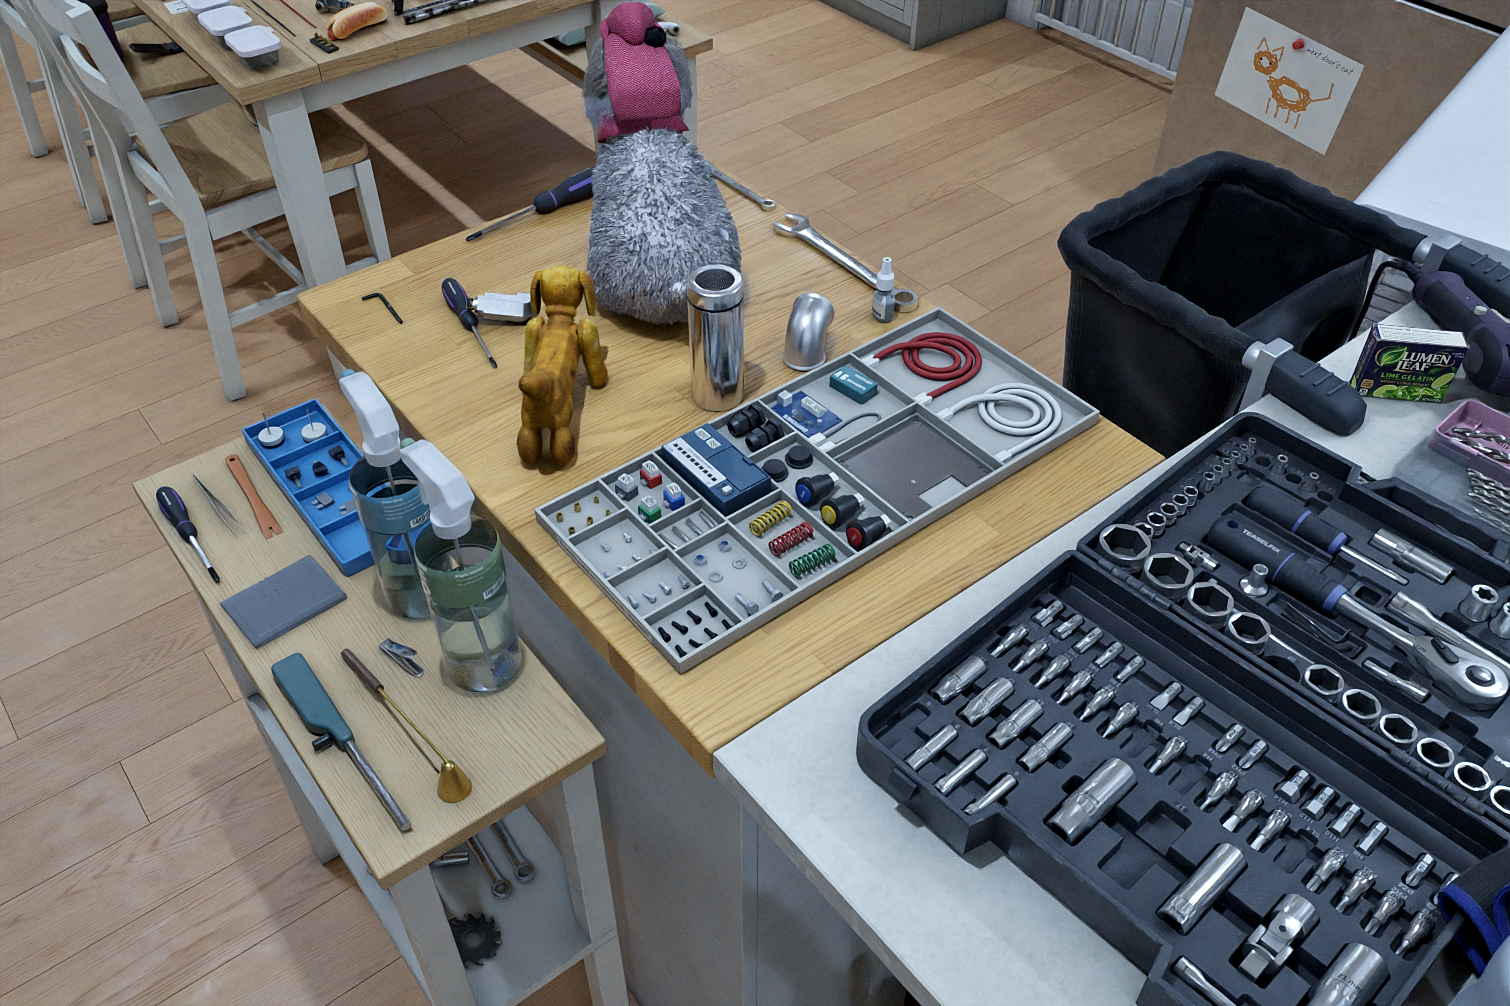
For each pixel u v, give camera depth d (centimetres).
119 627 227.7
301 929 185.6
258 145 263.0
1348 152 268.0
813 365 133.1
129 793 202.5
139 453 261.8
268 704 119.4
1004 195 334.6
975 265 310.7
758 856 115.6
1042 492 119.8
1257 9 270.4
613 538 115.2
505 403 129.7
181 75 286.7
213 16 228.9
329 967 181.4
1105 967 85.4
